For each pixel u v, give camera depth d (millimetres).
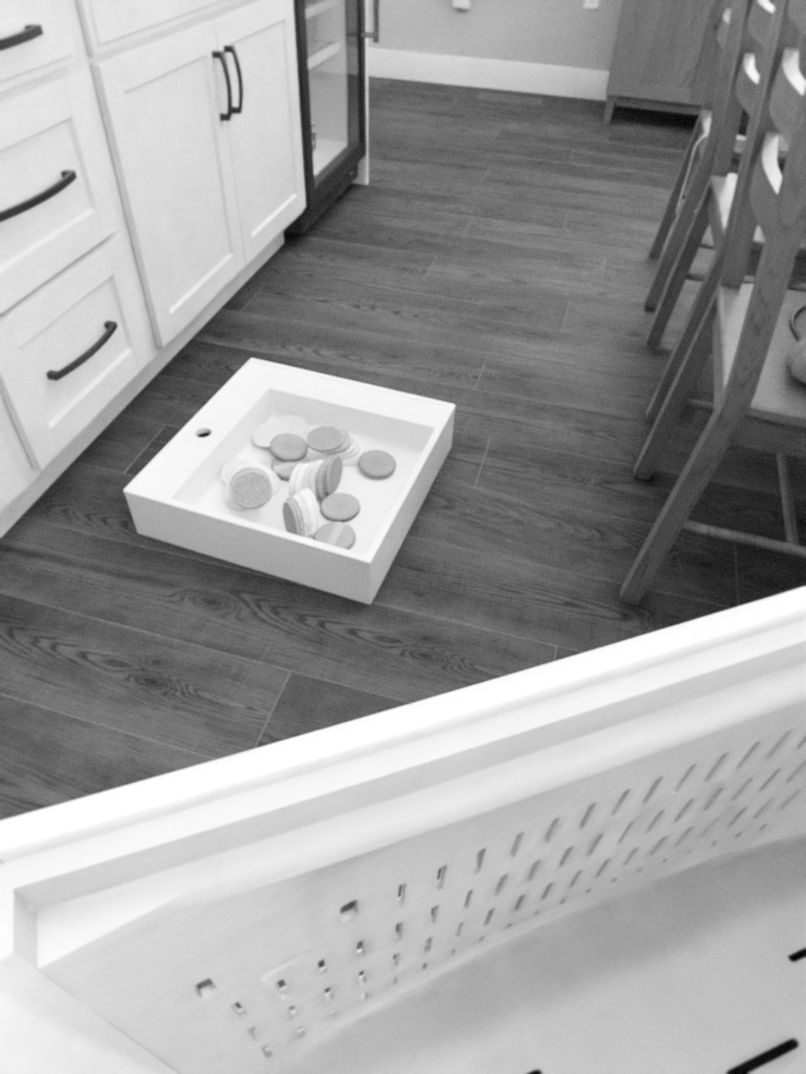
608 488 1541
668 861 750
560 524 1459
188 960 375
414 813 348
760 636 392
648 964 730
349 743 330
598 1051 675
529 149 3144
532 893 639
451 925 598
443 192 2745
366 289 2161
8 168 1107
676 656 377
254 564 1342
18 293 1176
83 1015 347
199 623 1260
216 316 2026
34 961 294
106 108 1286
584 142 3240
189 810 316
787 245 830
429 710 343
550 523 1460
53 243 1228
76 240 1282
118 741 1097
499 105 3639
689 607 1312
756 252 1403
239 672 1191
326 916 436
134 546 1388
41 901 307
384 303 2101
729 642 388
